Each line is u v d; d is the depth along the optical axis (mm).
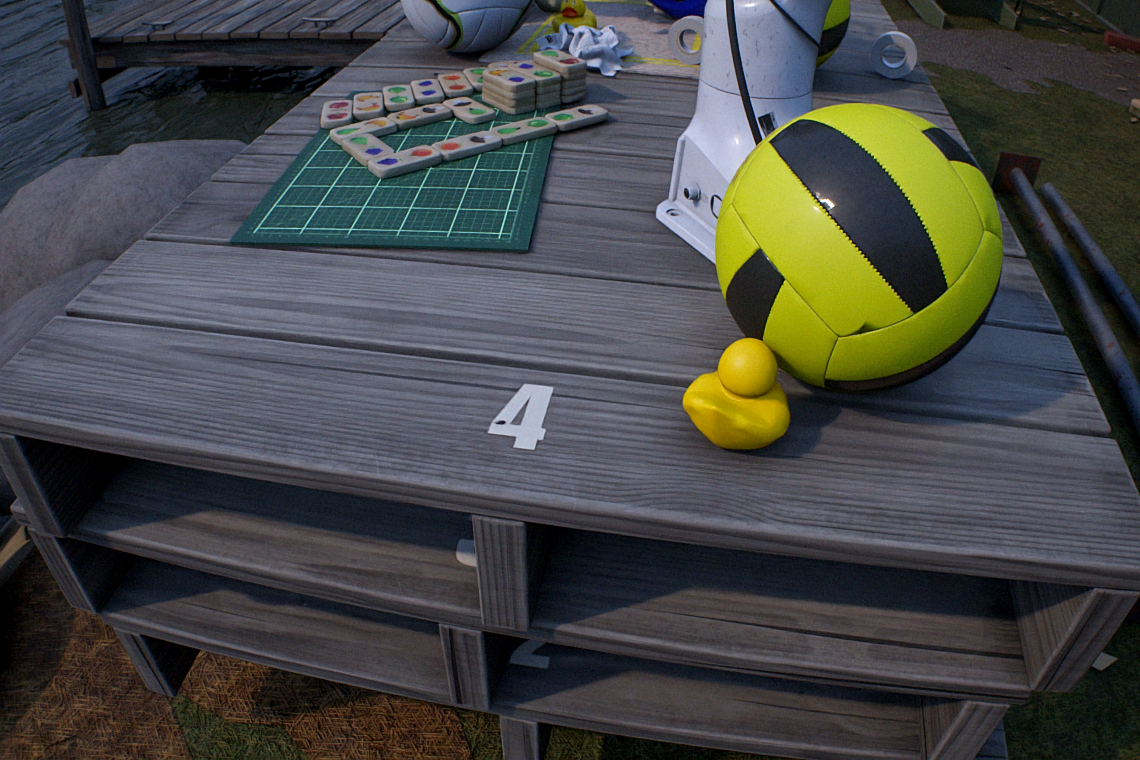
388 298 751
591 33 1238
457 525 744
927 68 3157
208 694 1021
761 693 777
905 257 510
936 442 606
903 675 620
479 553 605
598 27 1444
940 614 664
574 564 711
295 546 720
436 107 1090
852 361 555
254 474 600
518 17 1260
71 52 3687
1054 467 583
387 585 690
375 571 701
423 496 579
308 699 1025
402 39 1407
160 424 614
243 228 848
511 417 623
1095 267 1864
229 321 723
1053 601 587
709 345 699
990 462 588
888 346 539
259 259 807
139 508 749
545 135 1034
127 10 3968
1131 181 2380
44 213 1921
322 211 876
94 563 816
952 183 517
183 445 598
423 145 984
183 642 827
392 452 595
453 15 1212
